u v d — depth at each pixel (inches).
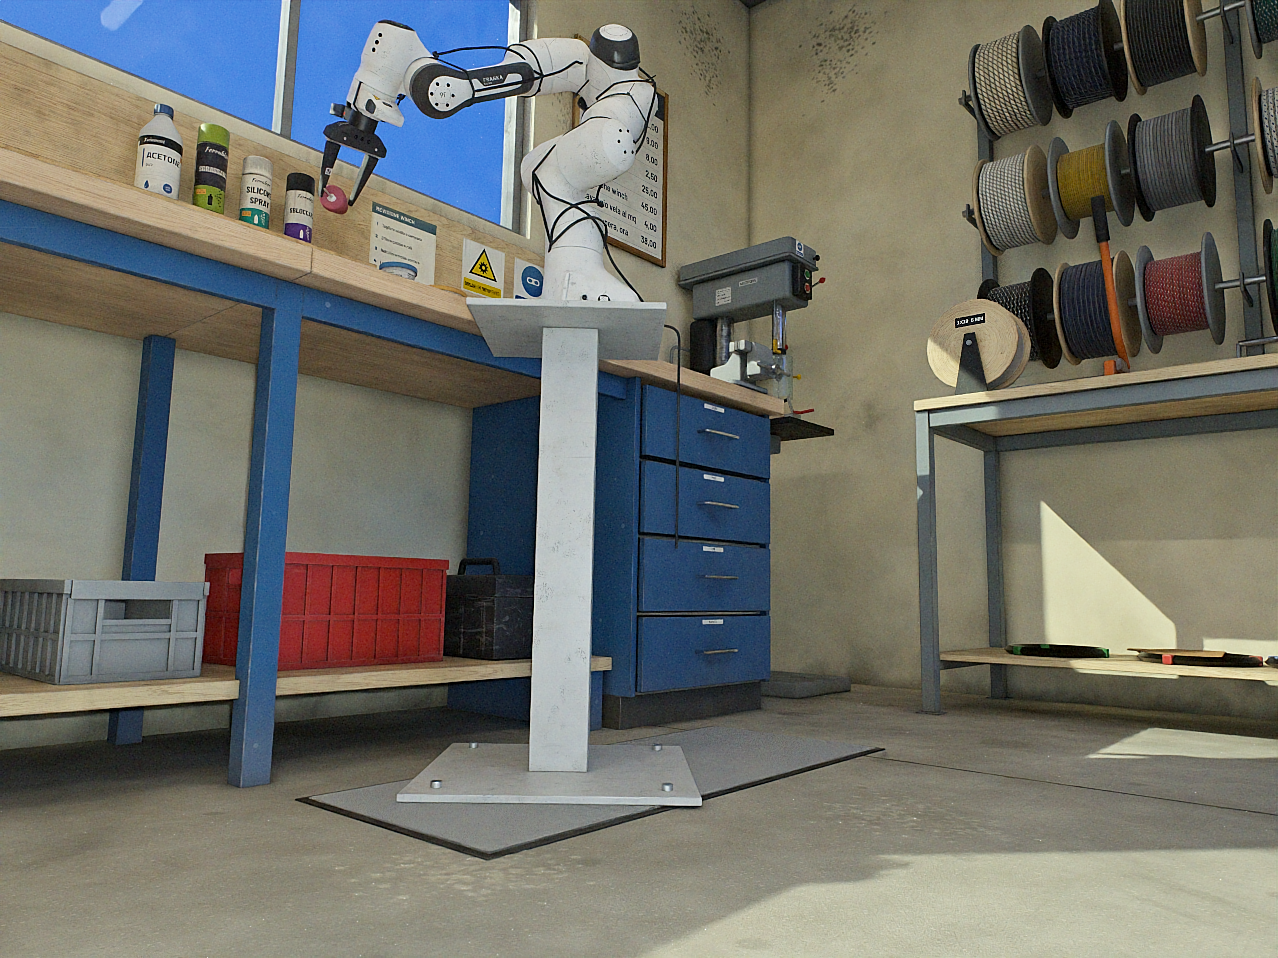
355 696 90.18
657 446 87.04
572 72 74.54
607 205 124.13
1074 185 106.30
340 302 64.10
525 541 94.38
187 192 80.16
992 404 97.66
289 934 32.81
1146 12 101.26
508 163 115.35
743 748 73.16
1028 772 66.06
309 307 62.24
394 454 95.67
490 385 91.45
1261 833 49.59
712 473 93.58
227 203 82.86
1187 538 104.56
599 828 48.09
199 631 59.34
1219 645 101.33
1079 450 113.45
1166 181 100.00
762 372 96.83
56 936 32.18
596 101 70.18
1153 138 99.97
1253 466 101.04
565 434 62.78
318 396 89.44
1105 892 39.14
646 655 83.64
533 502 94.22
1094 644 109.87
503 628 78.34
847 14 143.62
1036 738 82.30
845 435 135.67
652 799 52.94
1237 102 104.25
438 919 34.59
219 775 60.02
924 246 130.48
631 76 72.39
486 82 69.99
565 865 41.71
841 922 35.03
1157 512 106.90
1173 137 98.35
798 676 120.12
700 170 142.31
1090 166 104.95
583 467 62.51
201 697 56.04
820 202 143.15
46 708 49.71
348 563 69.54
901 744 77.69
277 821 48.56
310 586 67.00
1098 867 42.80
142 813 49.70
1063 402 92.79
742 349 96.94
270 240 57.51
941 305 127.77
